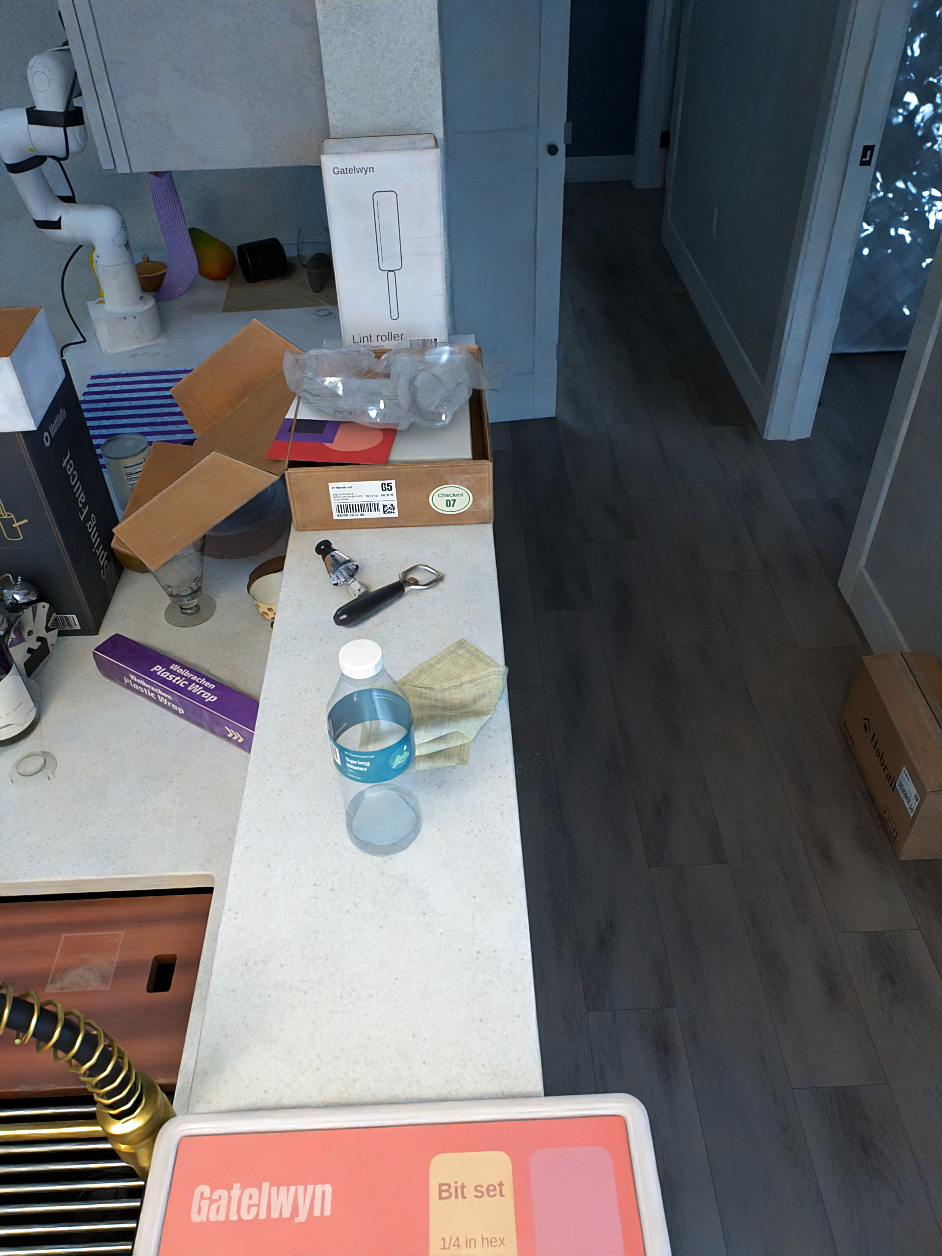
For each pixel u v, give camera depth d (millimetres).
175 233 2198
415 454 1091
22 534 1260
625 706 2503
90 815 1140
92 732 1240
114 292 2023
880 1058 1806
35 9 2169
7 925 1071
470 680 913
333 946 723
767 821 2218
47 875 1078
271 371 1312
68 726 1249
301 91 1302
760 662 2613
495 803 820
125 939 1054
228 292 2304
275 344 1289
